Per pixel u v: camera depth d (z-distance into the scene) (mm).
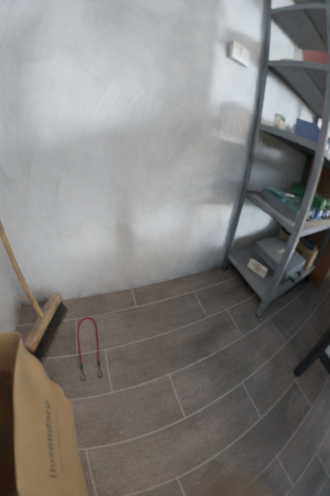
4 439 184
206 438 459
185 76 574
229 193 945
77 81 447
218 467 369
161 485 323
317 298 1047
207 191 883
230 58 572
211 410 543
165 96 590
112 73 481
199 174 818
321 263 1102
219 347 765
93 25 362
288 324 871
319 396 499
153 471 360
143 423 491
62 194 613
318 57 354
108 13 356
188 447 434
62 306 767
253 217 1139
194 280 1102
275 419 479
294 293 1082
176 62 534
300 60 457
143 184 740
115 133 593
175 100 611
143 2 366
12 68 304
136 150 658
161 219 856
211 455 407
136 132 622
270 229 1309
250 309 957
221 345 774
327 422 378
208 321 878
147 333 790
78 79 445
